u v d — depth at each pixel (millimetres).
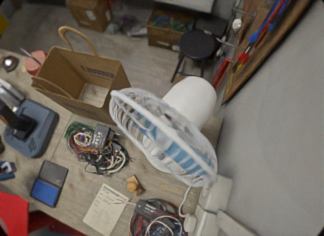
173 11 1663
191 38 1360
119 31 1958
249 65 452
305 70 225
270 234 187
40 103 666
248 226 242
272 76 336
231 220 271
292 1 244
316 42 209
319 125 171
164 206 537
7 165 436
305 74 223
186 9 1627
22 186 566
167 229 463
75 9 1711
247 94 463
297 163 189
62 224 1336
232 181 371
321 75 187
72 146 580
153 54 1848
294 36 280
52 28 2018
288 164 206
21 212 619
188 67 1790
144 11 1827
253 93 419
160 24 1689
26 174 580
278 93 291
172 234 447
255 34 343
